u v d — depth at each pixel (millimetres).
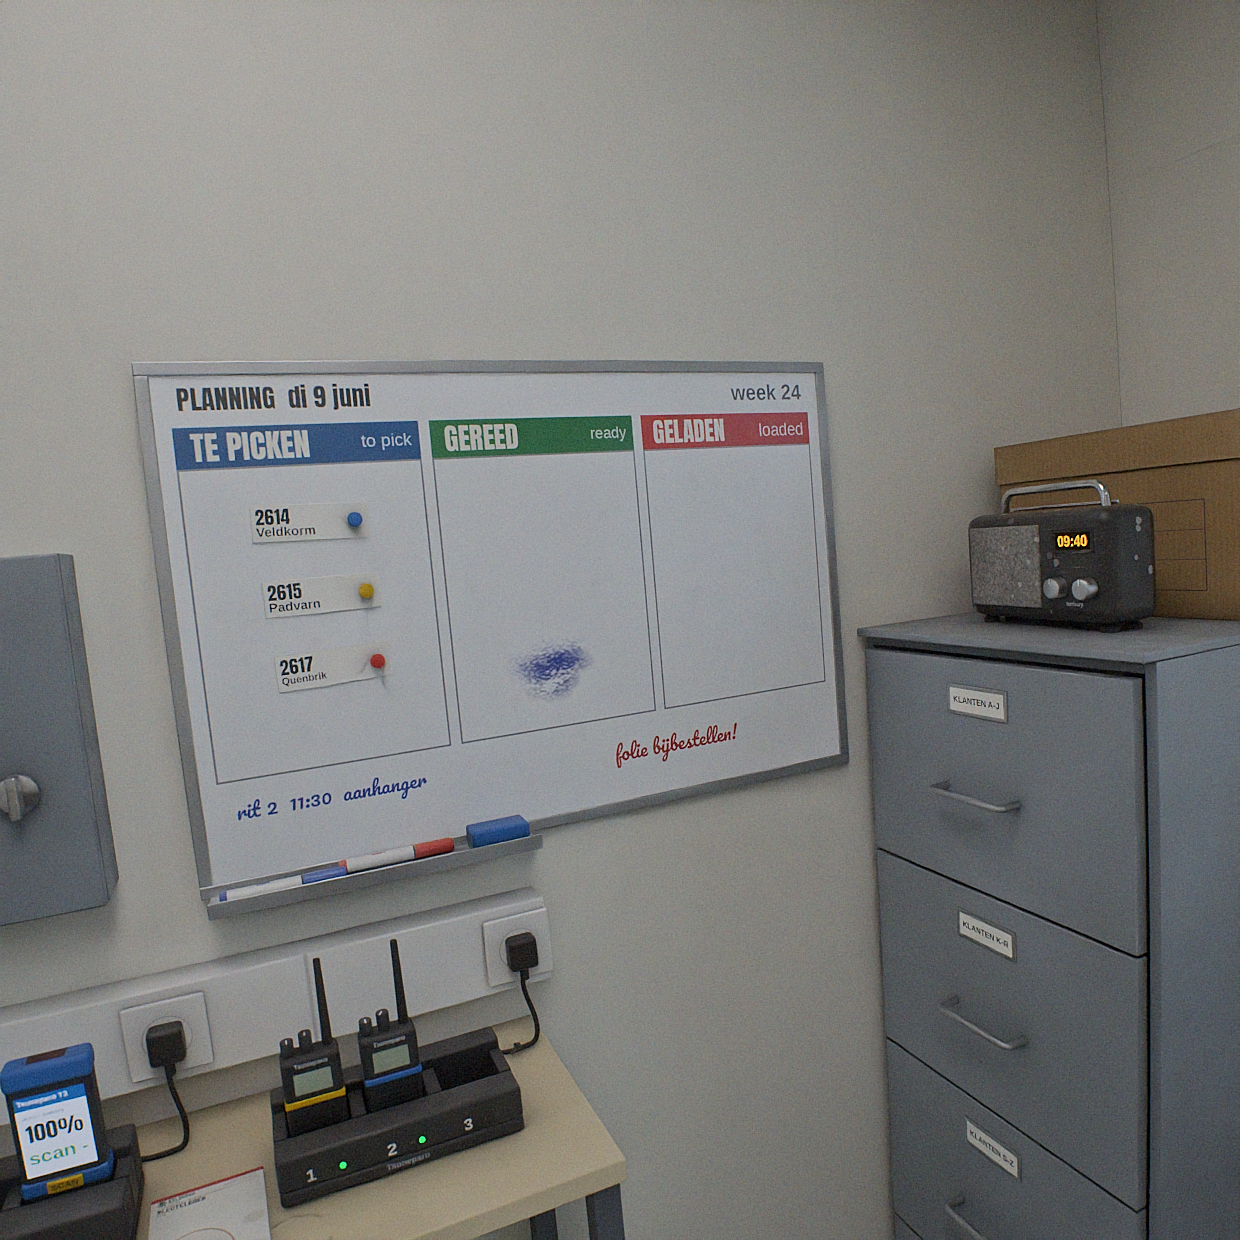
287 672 989
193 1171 873
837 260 1283
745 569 1229
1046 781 1016
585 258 1125
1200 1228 980
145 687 944
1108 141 1499
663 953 1219
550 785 1127
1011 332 1429
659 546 1173
